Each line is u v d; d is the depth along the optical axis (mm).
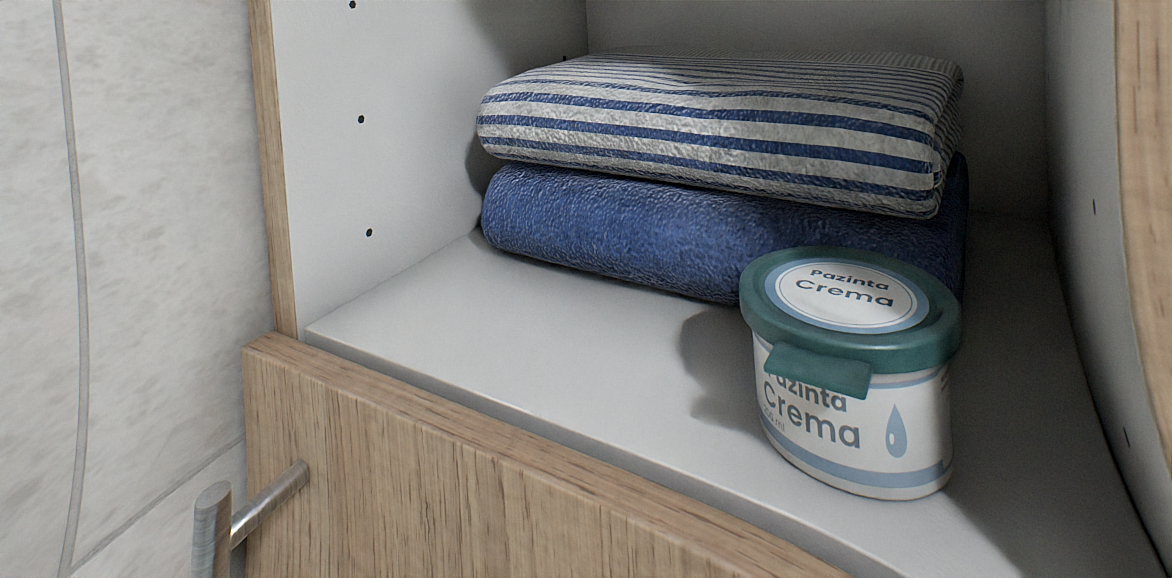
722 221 328
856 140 293
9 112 266
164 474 315
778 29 504
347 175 371
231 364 339
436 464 268
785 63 405
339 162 367
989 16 434
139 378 305
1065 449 248
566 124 371
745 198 339
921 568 204
